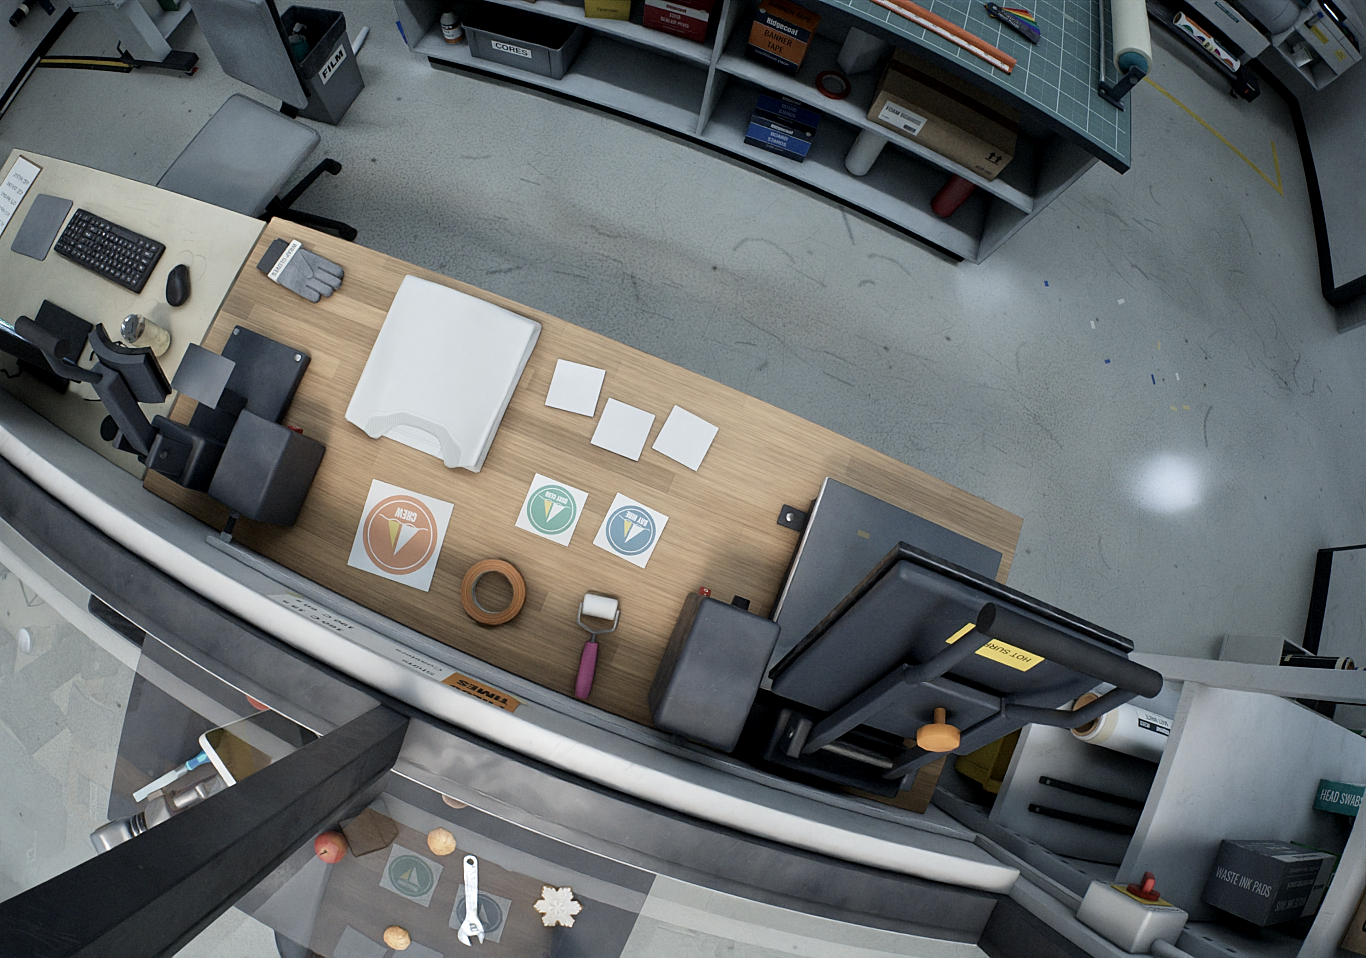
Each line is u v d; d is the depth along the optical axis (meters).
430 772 0.734
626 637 1.168
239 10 1.133
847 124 2.136
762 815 0.794
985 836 1.091
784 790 1.019
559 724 0.930
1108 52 1.424
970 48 1.332
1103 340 2.285
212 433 1.104
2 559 1.707
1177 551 2.199
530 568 1.167
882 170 2.140
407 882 1.092
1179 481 2.243
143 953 0.219
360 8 2.170
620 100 2.074
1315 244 2.642
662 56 2.120
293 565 1.119
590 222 2.120
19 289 1.163
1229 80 2.764
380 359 1.155
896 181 2.139
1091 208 2.381
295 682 0.730
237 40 1.279
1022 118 1.748
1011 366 2.214
